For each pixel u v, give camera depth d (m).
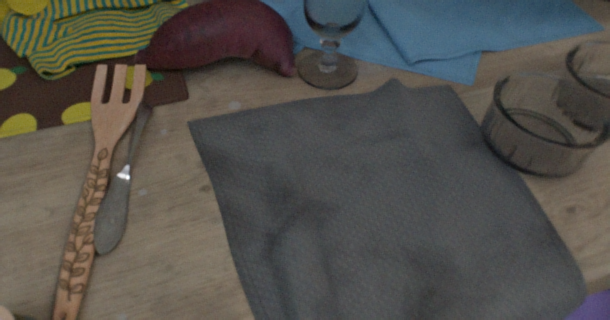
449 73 0.629
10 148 0.574
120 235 0.493
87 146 0.573
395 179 0.530
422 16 0.689
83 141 0.578
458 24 0.688
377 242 0.484
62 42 0.657
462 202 0.504
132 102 0.600
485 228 0.490
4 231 0.505
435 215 0.490
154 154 0.562
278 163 0.527
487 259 0.468
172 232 0.499
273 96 0.614
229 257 0.480
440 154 0.536
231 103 0.609
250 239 0.489
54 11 0.698
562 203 0.507
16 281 0.471
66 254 0.471
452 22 0.691
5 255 0.488
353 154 0.553
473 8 0.711
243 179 0.535
